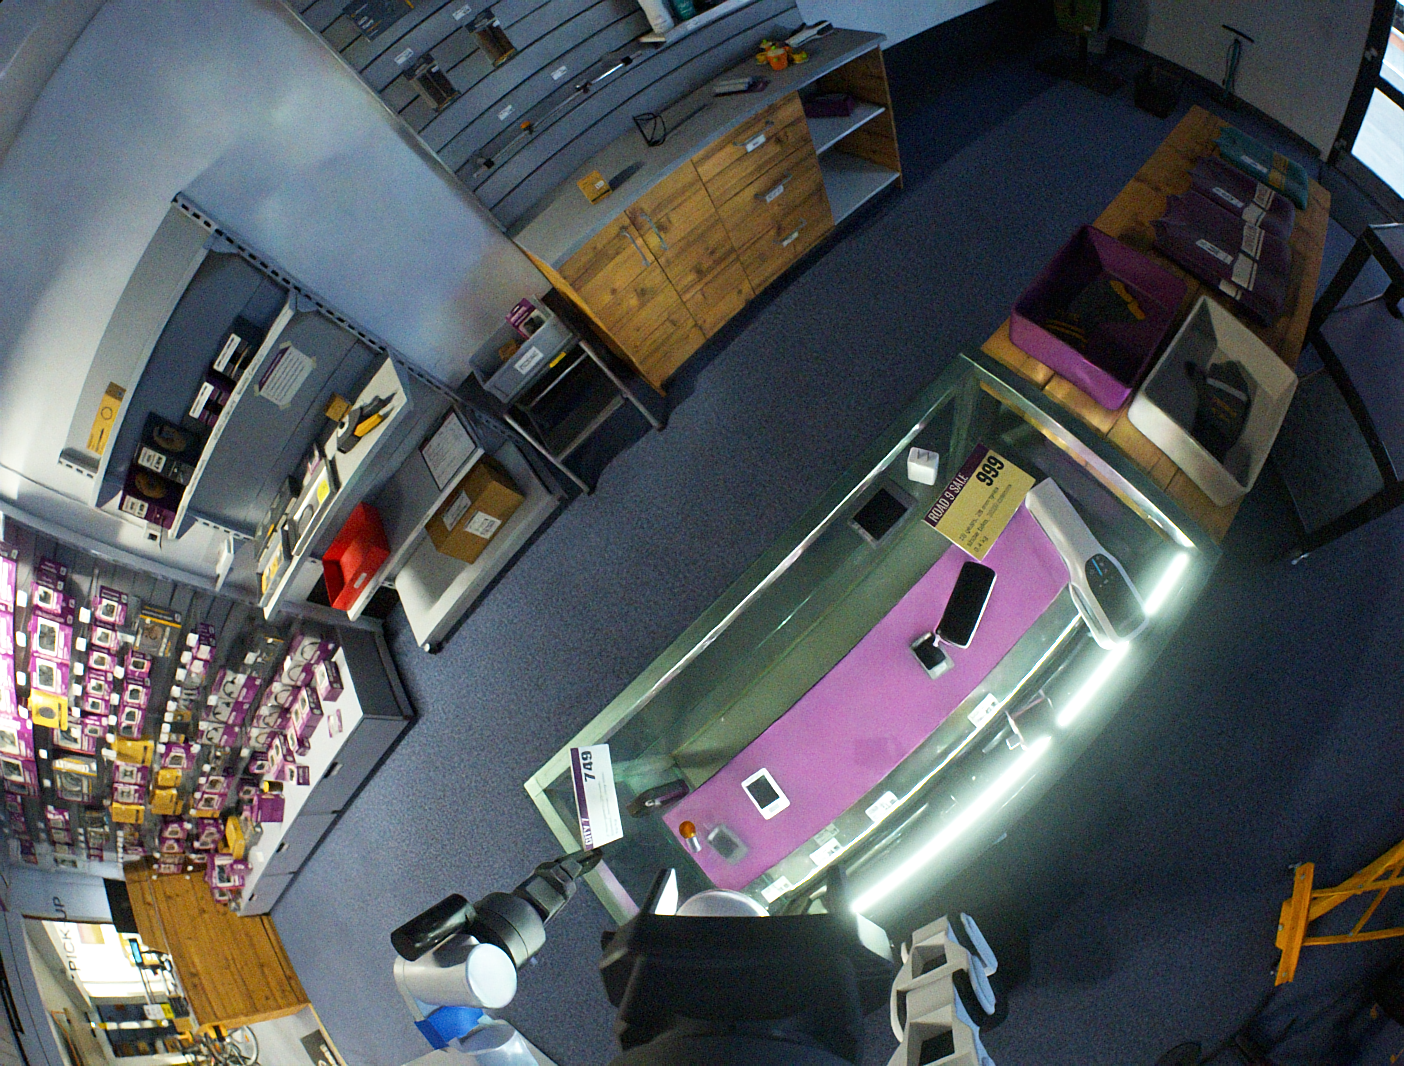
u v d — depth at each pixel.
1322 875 0.633
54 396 0.587
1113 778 1.149
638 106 1.441
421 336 1.609
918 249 1.910
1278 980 0.514
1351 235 0.996
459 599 2.026
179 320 0.869
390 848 1.956
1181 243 0.727
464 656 2.092
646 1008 0.124
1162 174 0.823
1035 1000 0.977
